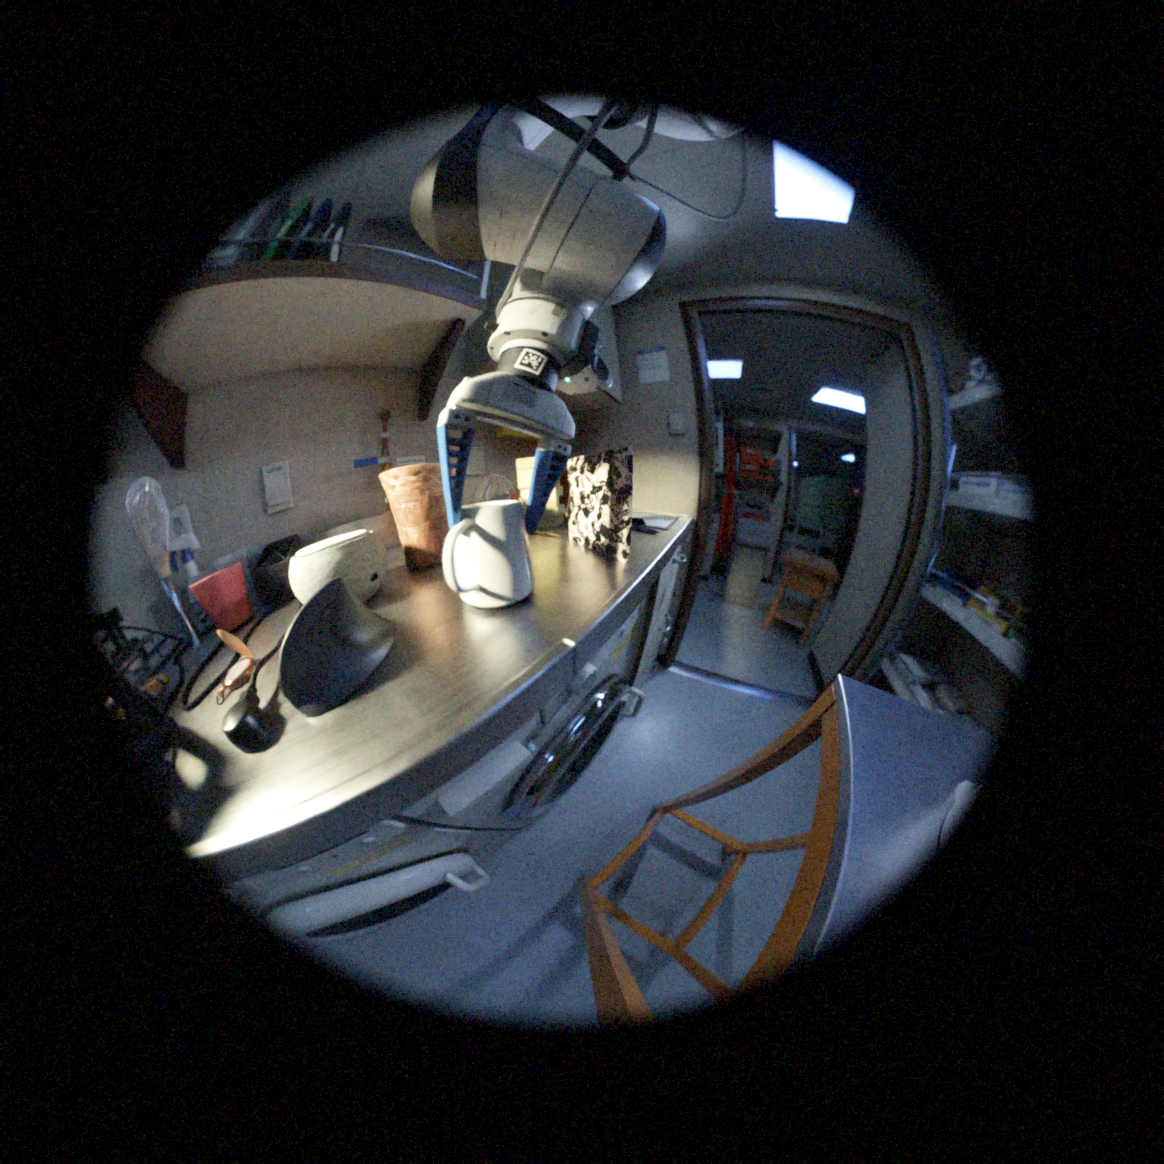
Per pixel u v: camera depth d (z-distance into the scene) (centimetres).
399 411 38.3
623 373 74.2
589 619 16.0
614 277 5.5
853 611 44.4
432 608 19.4
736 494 191.1
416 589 23.5
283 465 17.8
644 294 44.0
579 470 35.3
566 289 7.5
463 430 13.6
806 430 104.7
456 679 11.4
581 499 36.8
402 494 25.1
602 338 53.4
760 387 92.5
